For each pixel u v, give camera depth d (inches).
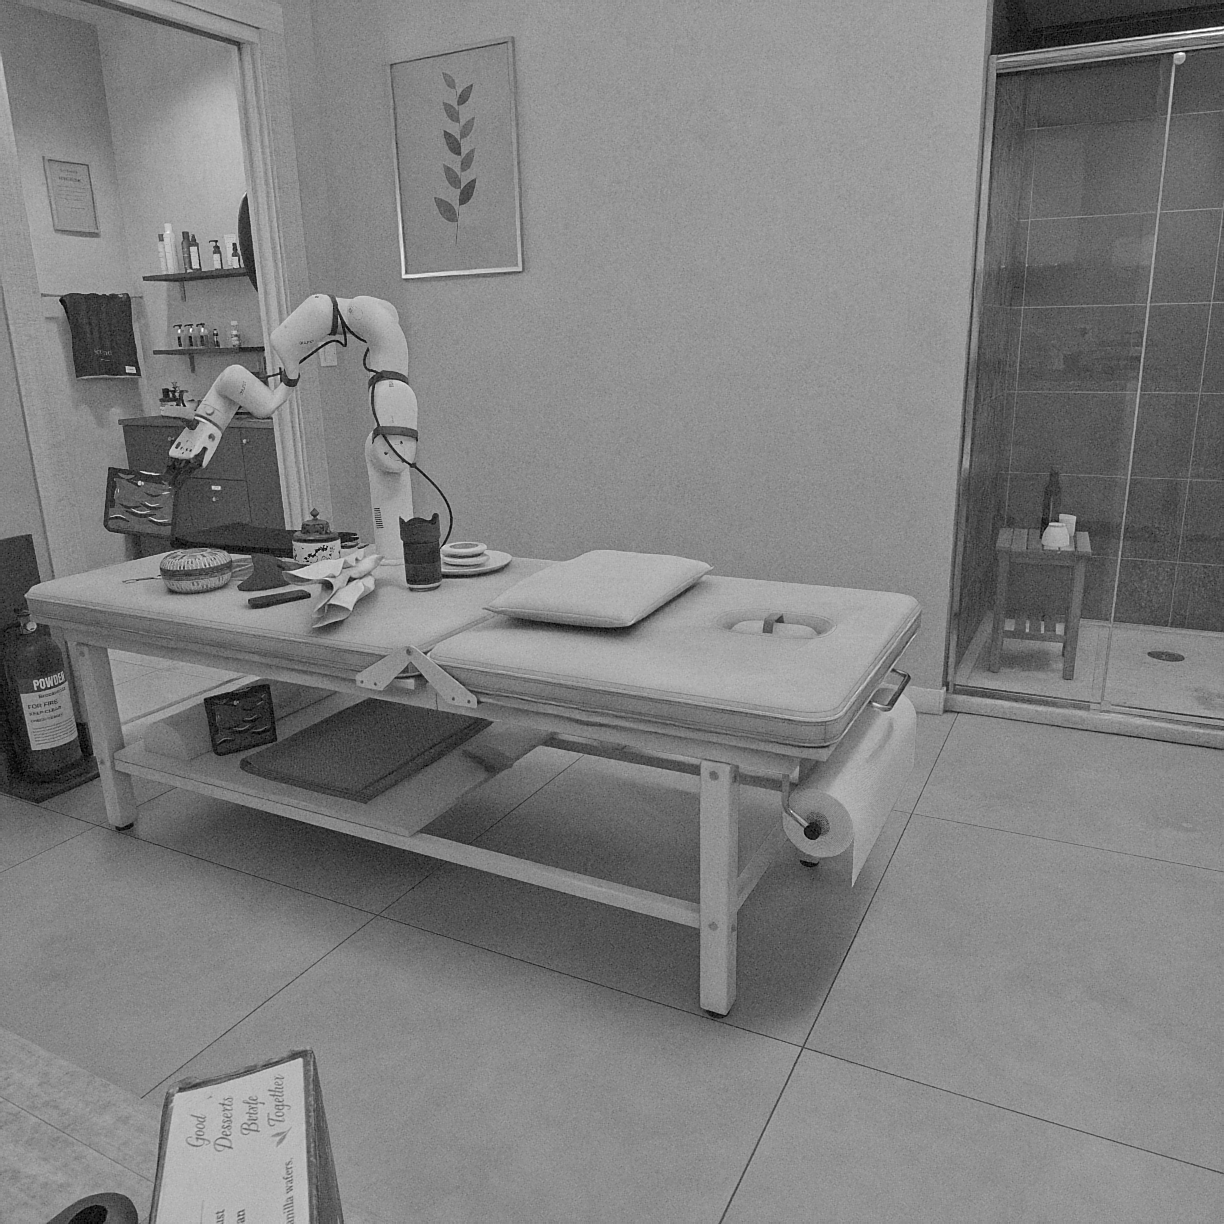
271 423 163.92
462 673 65.37
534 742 90.93
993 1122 56.29
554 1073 61.20
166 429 177.35
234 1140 8.25
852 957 71.79
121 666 142.37
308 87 132.69
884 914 76.97
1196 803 93.07
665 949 73.39
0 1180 12.02
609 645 65.00
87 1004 68.59
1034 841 87.17
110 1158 12.34
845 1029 64.35
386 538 89.87
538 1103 58.79
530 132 121.40
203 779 85.53
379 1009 67.52
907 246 104.77
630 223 118.49
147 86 179.13
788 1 103.81
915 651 115.92
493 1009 67.26
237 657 76.27
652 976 70.32
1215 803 92.94
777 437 116.96
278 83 127.40
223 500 175.17
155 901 81.39
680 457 123.46
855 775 62.60
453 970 71.57
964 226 101.69
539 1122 57.34
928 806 94.20
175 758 89.35
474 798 98.49
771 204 110.21
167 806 98.34
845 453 113.69
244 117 127.97
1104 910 76.50
